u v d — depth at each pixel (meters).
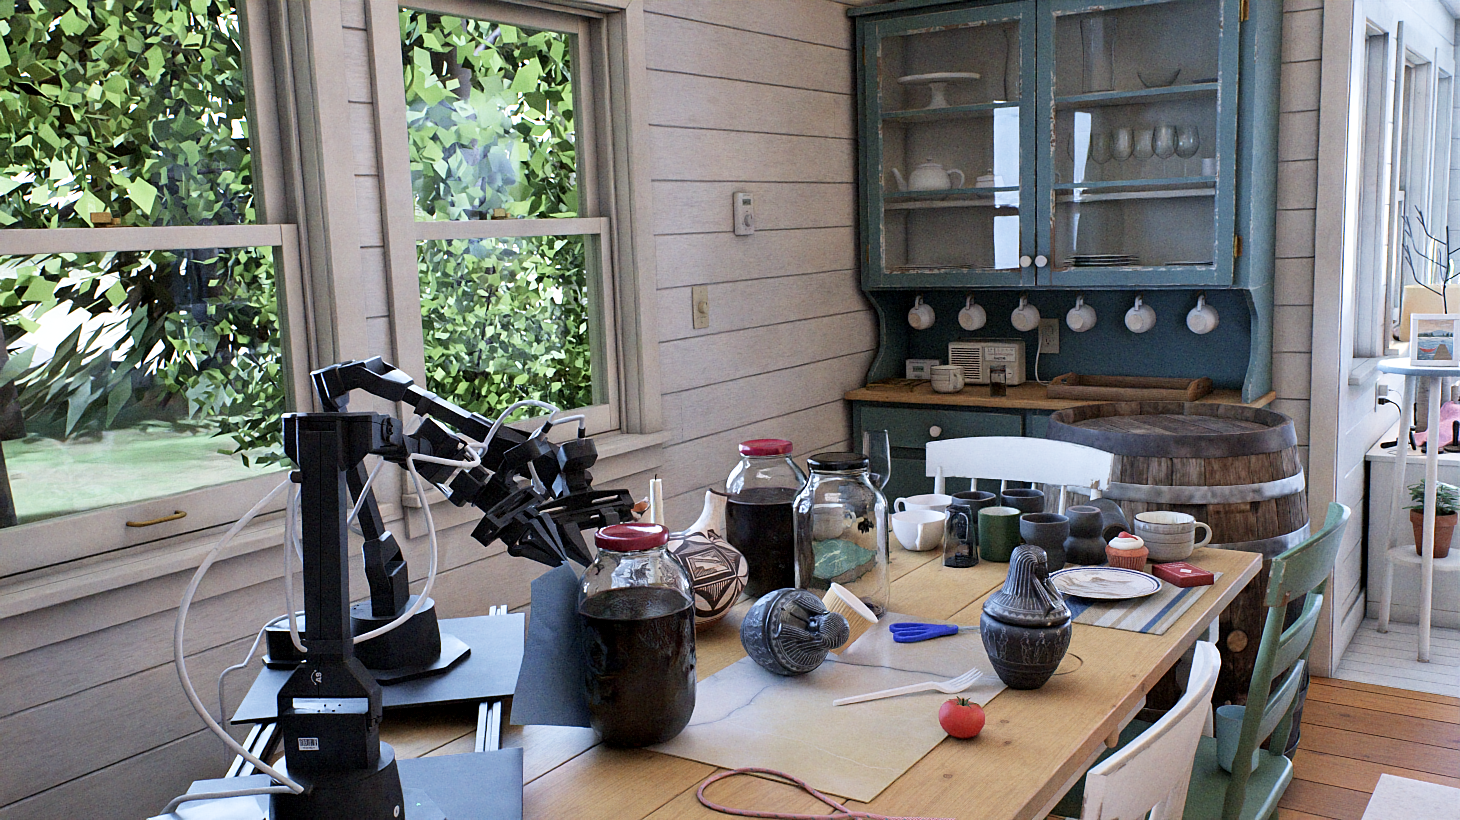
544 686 1.656
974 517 2.597
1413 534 4.366
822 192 4.068
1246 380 3.691
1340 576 3.986
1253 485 2.917
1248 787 2.195
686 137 3.449
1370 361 4.307
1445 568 4.025
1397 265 5.356
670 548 2.086
